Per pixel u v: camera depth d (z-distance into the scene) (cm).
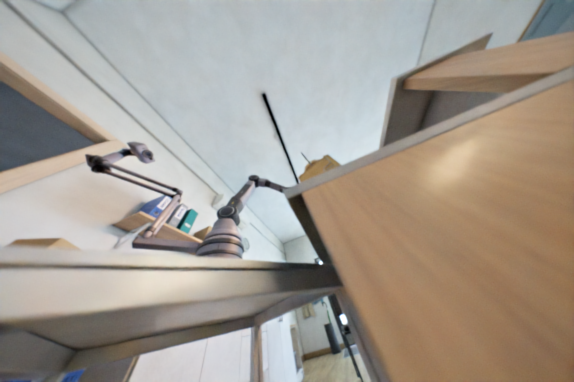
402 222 12.3
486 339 6.8
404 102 48.5
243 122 208.0
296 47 165.1
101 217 91.0
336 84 200.5
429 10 168.3
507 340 6.6
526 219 9.5
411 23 172.9
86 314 10.4
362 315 9.0
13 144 169.2
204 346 80.3
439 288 8.7
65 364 29.5
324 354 283.0
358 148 288.8
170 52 146.7
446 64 38.5
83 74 115.5
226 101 186.0
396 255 10.7
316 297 35.7
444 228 10.9
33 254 10.7
